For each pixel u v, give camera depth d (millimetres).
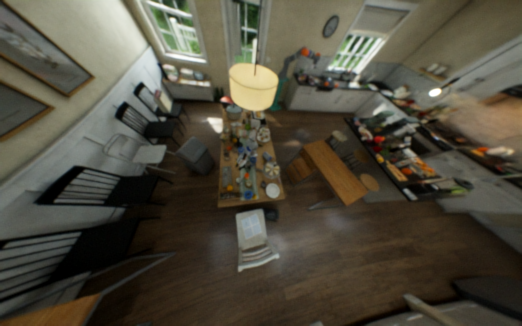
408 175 2002
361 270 1959
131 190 1607
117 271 1543
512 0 2681
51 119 1274
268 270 1743
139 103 2186
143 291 1490
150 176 1732
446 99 3092
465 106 2902
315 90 3419
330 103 3941
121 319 1397
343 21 2733
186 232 1809
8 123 1100
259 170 1733
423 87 3388
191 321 1435
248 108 1081
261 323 1505
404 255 2201
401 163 2010
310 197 2451
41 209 1208
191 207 1989
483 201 2482
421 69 3312
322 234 2120
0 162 1072
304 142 3297
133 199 1558
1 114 1084
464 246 2499
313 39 2886
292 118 3793
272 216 1859
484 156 2549
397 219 2537
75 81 1442
